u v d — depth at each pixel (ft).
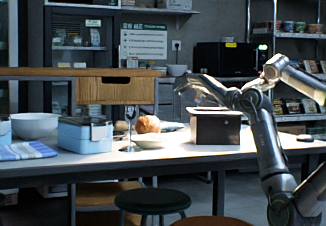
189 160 5.584
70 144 5.705
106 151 5.685
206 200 13.491
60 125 5.888
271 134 4.813
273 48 16.083
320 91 5.976
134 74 9.927
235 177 16.125
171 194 7.786
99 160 5.240
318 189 4.138
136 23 15.755
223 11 16.995
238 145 6.261
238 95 5.056
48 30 12.696
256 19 17.551
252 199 13.654
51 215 12.031
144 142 5.890
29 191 14.104
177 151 5.803
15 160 5.175
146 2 15.849
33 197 13.519
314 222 4.392
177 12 15.271
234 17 17.186
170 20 16.230
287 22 16.526
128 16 15.644
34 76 9.557
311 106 17.335
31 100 14.053
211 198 13.689
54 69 9.661
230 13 17.110
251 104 4.901
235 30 17.241
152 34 16.001
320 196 4.155
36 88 13.521
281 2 17.921
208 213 12.373
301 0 18.268
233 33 17.219
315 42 18.673
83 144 5.533
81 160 5.226
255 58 15.769
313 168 6.488
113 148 5.928
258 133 4.850
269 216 4.518
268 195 4.548
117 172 5.438
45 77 9.597
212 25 16.865
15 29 12.039
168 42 16.261
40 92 13.155
